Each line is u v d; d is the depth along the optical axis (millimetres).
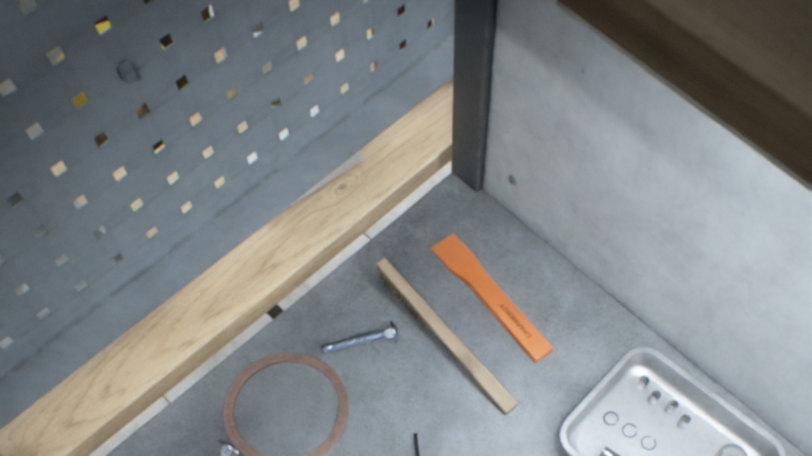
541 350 796
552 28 631
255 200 759
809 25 345
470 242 849
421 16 775
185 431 772
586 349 807
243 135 707
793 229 590
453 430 775
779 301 652
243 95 675
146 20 560
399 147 890
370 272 835
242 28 626
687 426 778
